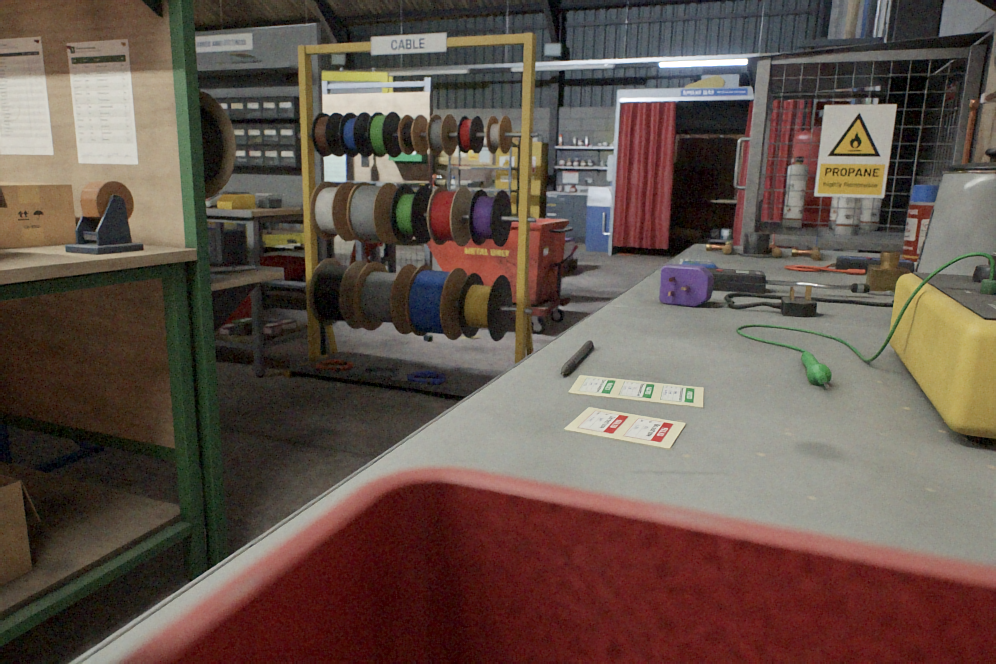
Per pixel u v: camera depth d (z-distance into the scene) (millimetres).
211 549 1904
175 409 1769
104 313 1888
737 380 675
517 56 13328
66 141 1820
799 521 393
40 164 1871
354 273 3744
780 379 682
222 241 5806
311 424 3092
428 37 3369
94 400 1968
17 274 1318
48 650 1598
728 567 90
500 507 101
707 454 487
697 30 12115
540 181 12945
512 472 449
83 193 1573
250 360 4129
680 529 91
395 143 3579
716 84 11481
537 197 13000
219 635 69
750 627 90
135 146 1736
